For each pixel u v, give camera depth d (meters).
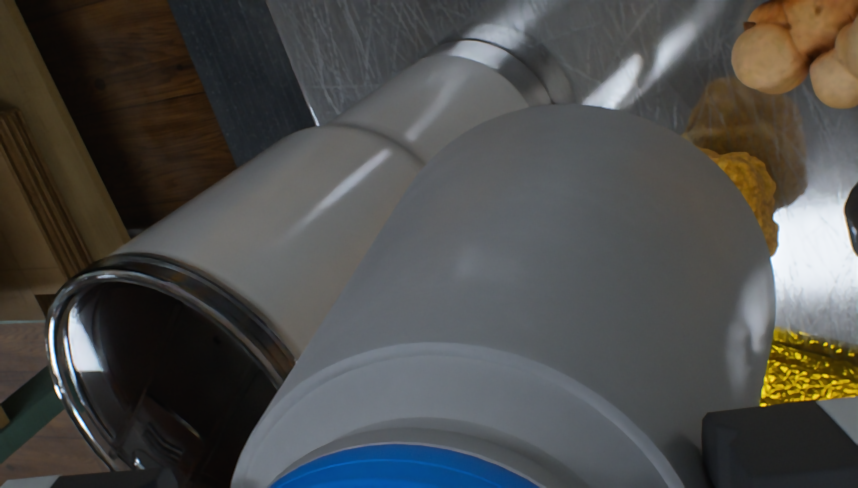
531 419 0.098
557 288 0.112
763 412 0.099
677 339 0.116
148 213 2.054
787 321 0.465
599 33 0.441
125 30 1.852
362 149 0.378
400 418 0.099
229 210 0.341
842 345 0.458
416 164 0.383
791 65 0.365
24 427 1.688
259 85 1.765
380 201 0.363
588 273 0.117
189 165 1.939
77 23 1.897
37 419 1.707
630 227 0.131
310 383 0.105
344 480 0.087
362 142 0.381
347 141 0.381
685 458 0.101
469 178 0.146
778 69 0.365
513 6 0.453
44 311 1.964
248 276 0.318
